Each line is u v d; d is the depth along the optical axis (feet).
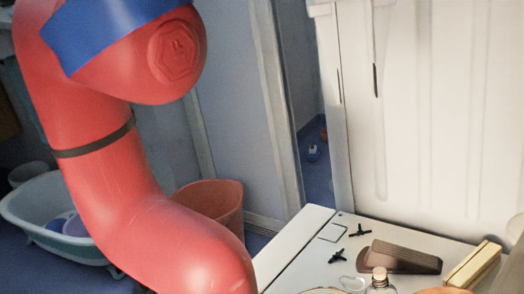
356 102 2.887
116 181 1.826
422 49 2.559
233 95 6.993
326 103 2.993
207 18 6.557
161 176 7.825
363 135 2.975
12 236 8.854
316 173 9.134
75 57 1.347
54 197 8.745
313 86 9.840
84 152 1.734
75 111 1.665
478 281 2.715
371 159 3.031
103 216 1.840
